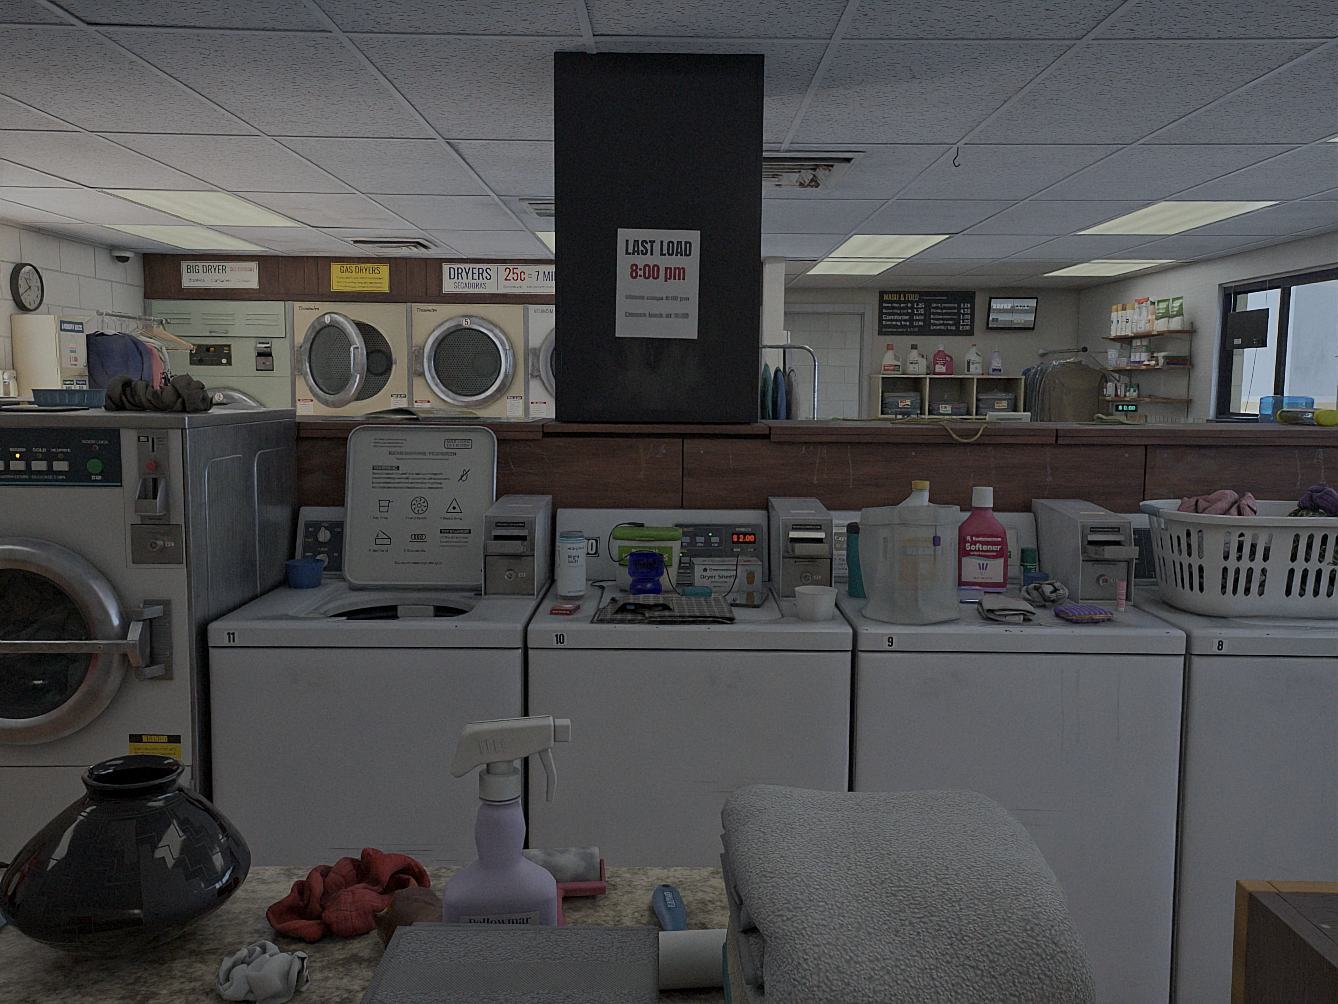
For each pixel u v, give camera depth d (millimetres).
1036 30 2751
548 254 7604
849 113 3580
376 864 1170
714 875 1262
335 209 5697
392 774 2410
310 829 2421
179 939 1117
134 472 2323
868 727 2405
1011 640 2386
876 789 2419
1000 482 3017
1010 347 10124
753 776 2415
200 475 2381
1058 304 10089
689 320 3008
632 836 2427
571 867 1193
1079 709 2403
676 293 3001
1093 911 2447
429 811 2419
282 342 7961
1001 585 2790
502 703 2396
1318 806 2426
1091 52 2933
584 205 2979
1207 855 2436
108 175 4875
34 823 2394
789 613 2522
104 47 2990
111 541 2336
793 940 680
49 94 3490
